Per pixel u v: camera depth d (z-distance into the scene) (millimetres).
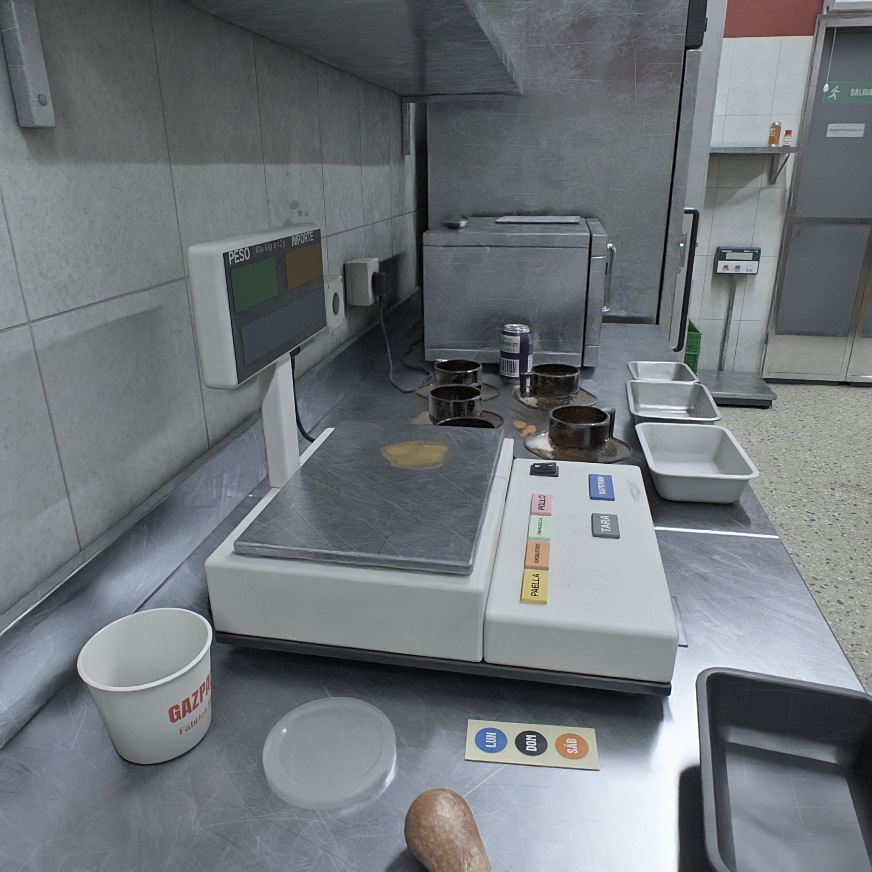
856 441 3441
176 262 761
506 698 566
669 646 530
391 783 488
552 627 543
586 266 1381
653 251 1893
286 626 593
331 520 617
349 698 568
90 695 572
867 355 4213
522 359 1357
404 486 682
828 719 502
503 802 472
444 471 714
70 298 598
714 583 719
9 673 520
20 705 533
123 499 690
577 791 480
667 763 501
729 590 706
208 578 589
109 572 636
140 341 703
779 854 431
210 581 590
